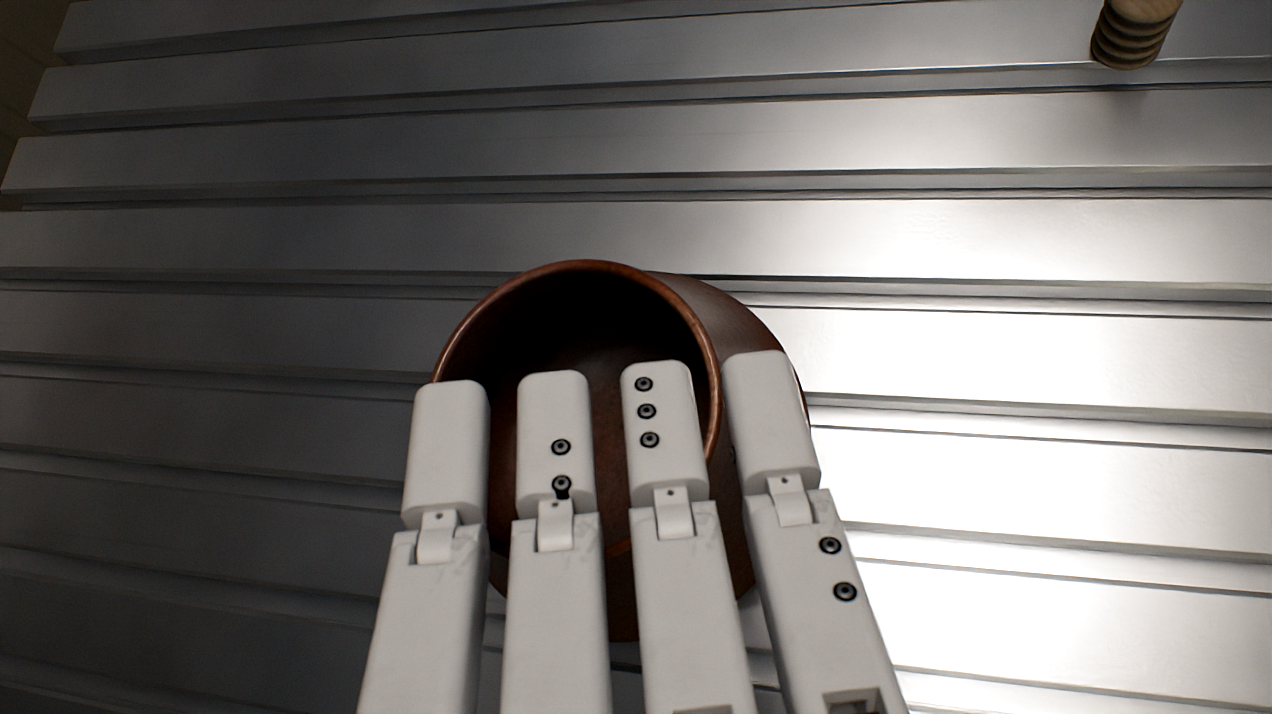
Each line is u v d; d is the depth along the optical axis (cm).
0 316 34.3
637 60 30.3
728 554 20.6
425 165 31.2
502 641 26.3
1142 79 26.4
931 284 25.4
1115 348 23.4
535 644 12.1
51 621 29.1
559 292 22.6
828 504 14.1
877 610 22.8
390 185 31.7
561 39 31.4
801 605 12.4
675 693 11.4
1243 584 21.9
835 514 13.9
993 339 24.3
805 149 27.6
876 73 27.9
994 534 22.7
